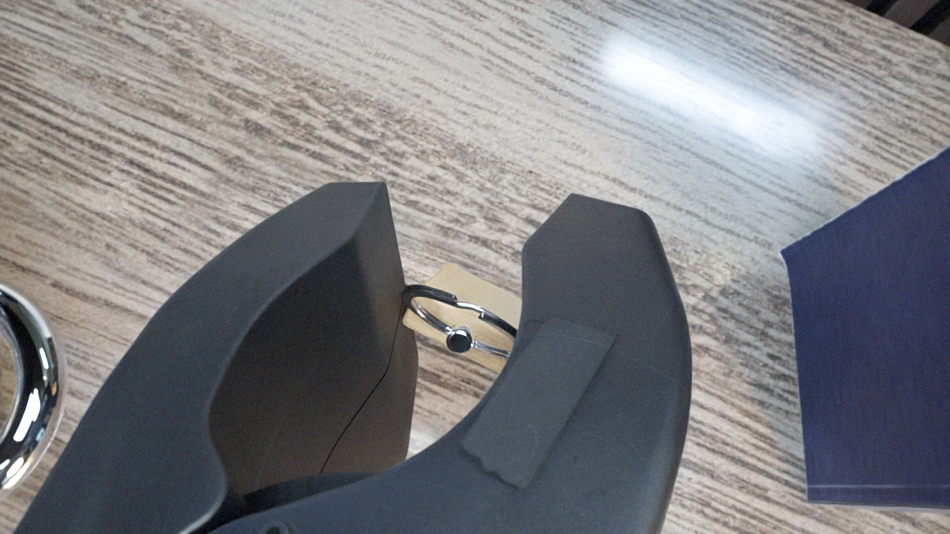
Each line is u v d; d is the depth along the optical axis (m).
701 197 0.315
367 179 0.303
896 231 0.238
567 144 0.317
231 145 0.302
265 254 0.116
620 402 0.085
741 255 0.308
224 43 0.317
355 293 0.126
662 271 0.110
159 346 0.097
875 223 0.250
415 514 0.076
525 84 0.324
